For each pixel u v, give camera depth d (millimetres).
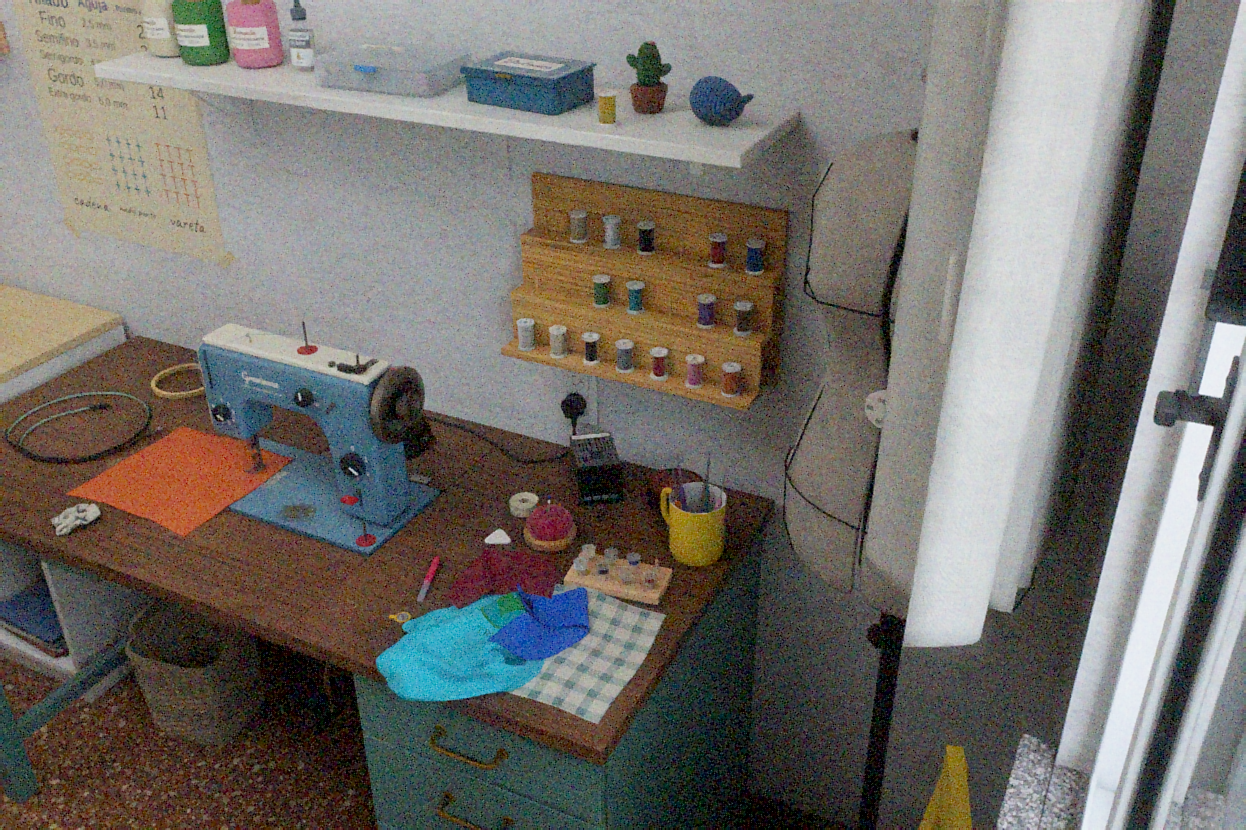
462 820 1574
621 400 1915
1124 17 780
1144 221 1423
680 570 1689
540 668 1508
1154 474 829
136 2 2001
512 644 1500
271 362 1730
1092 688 932
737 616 1847
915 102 1483
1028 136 787
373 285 2050
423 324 2038
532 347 1806
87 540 1768
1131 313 1479
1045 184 800
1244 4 677
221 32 1797
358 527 1783
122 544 1758
